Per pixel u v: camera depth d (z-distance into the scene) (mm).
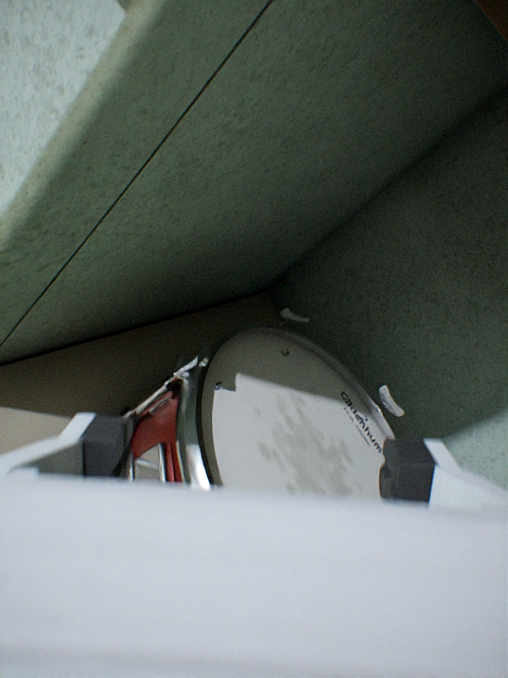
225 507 97
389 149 546
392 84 411
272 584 80
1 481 101
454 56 433
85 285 413
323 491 456
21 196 273
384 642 72
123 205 338
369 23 317
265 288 792
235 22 250
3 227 288
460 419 686
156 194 349
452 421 692
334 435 509
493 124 601
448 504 133
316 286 754
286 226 575
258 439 436
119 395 516
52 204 294
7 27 248
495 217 618
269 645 70
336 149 462
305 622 74
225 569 82
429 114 522
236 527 92
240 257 579
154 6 216
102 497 97
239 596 77
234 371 461
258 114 334
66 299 417
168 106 276
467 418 681
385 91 415
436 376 690
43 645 69
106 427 143
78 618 72
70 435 138
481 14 394
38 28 238
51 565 81
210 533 90
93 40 223
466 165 623
